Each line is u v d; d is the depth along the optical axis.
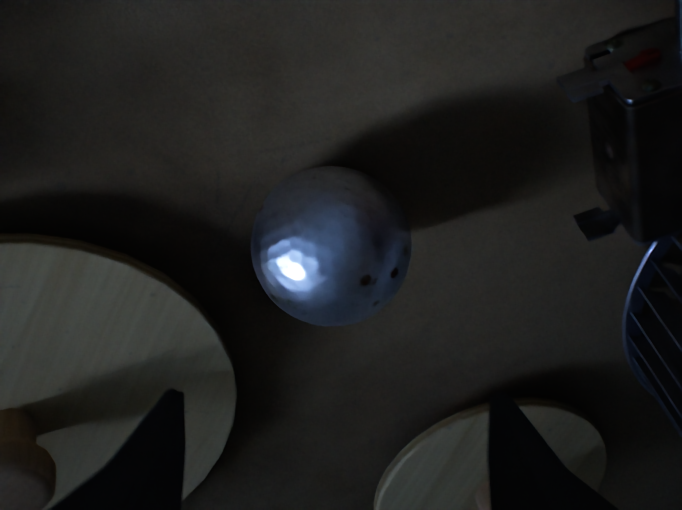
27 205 0.290
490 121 0.309
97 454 0.335
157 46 0.271
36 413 0.319
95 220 0.298
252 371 0.347
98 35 0.265
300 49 0.281
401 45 0.287
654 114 0.282
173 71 0.276
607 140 0.304
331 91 0.290
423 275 0.339
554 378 0.383
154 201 0.299
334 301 0.279
